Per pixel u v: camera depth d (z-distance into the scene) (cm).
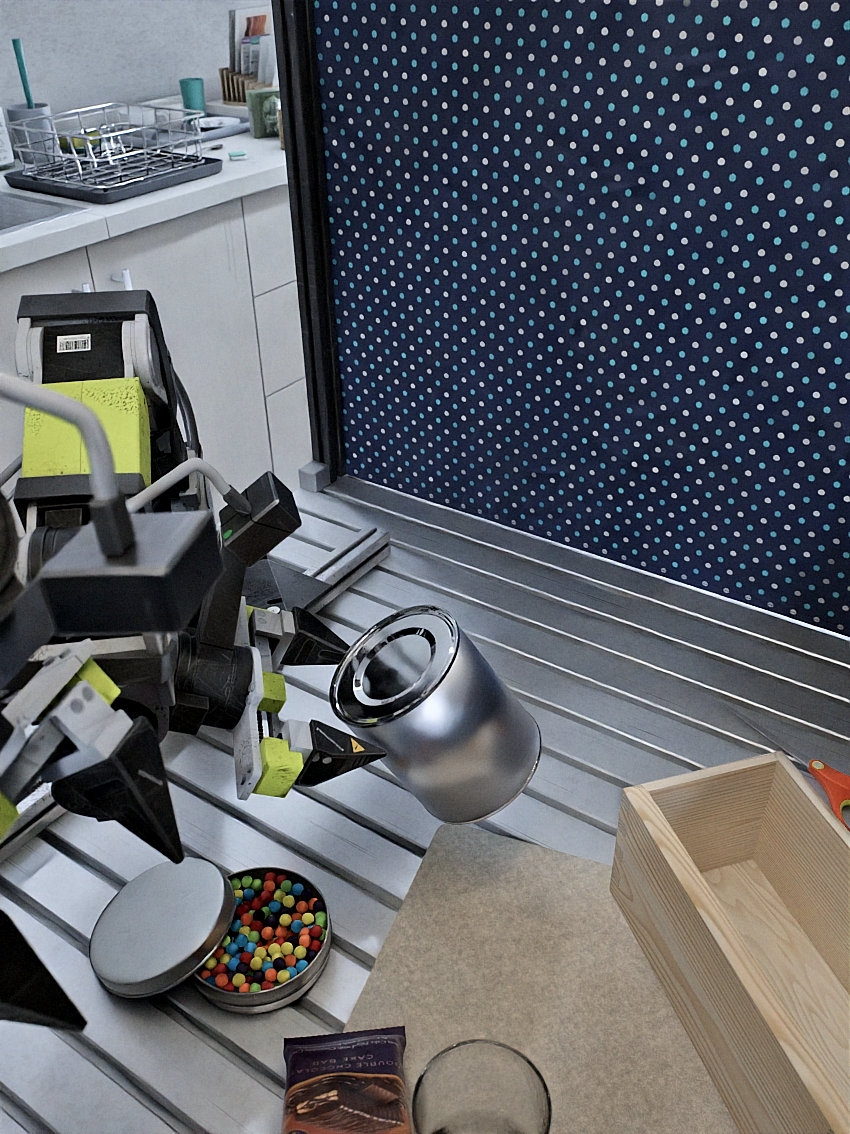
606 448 101.3
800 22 73.9
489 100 90.7
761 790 68.2
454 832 76.3
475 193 96.0
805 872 65.9
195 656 61.2
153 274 194.3
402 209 101.6
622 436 99.6
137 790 40.8
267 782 58.5
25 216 190.9
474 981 65.8
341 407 119.8
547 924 69.3
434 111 94.3
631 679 91.3
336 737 62.0
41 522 56.5
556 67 85.8
